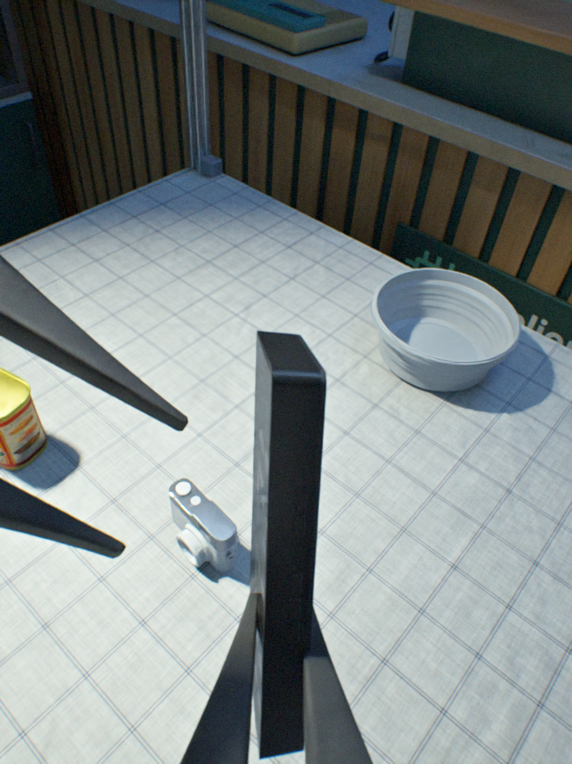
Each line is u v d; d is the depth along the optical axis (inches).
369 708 17.93
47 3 57.44
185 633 19.18
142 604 19.76
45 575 20.25
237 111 47.70
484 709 18.09
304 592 8.07
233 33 44.33
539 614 20.31
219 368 27.74
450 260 40.83
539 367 29.09
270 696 8.50
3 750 16.57
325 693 7.69
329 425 25.71
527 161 32.90
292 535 7.76
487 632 19.77
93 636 18.94
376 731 17.50
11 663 18.21
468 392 27.60
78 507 22.18
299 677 8.50
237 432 25.14
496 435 25.86
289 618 8.16
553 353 29.88
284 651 8.30
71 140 68.30
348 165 42.98
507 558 21.74
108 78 57.09
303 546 7.85
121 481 23.09
